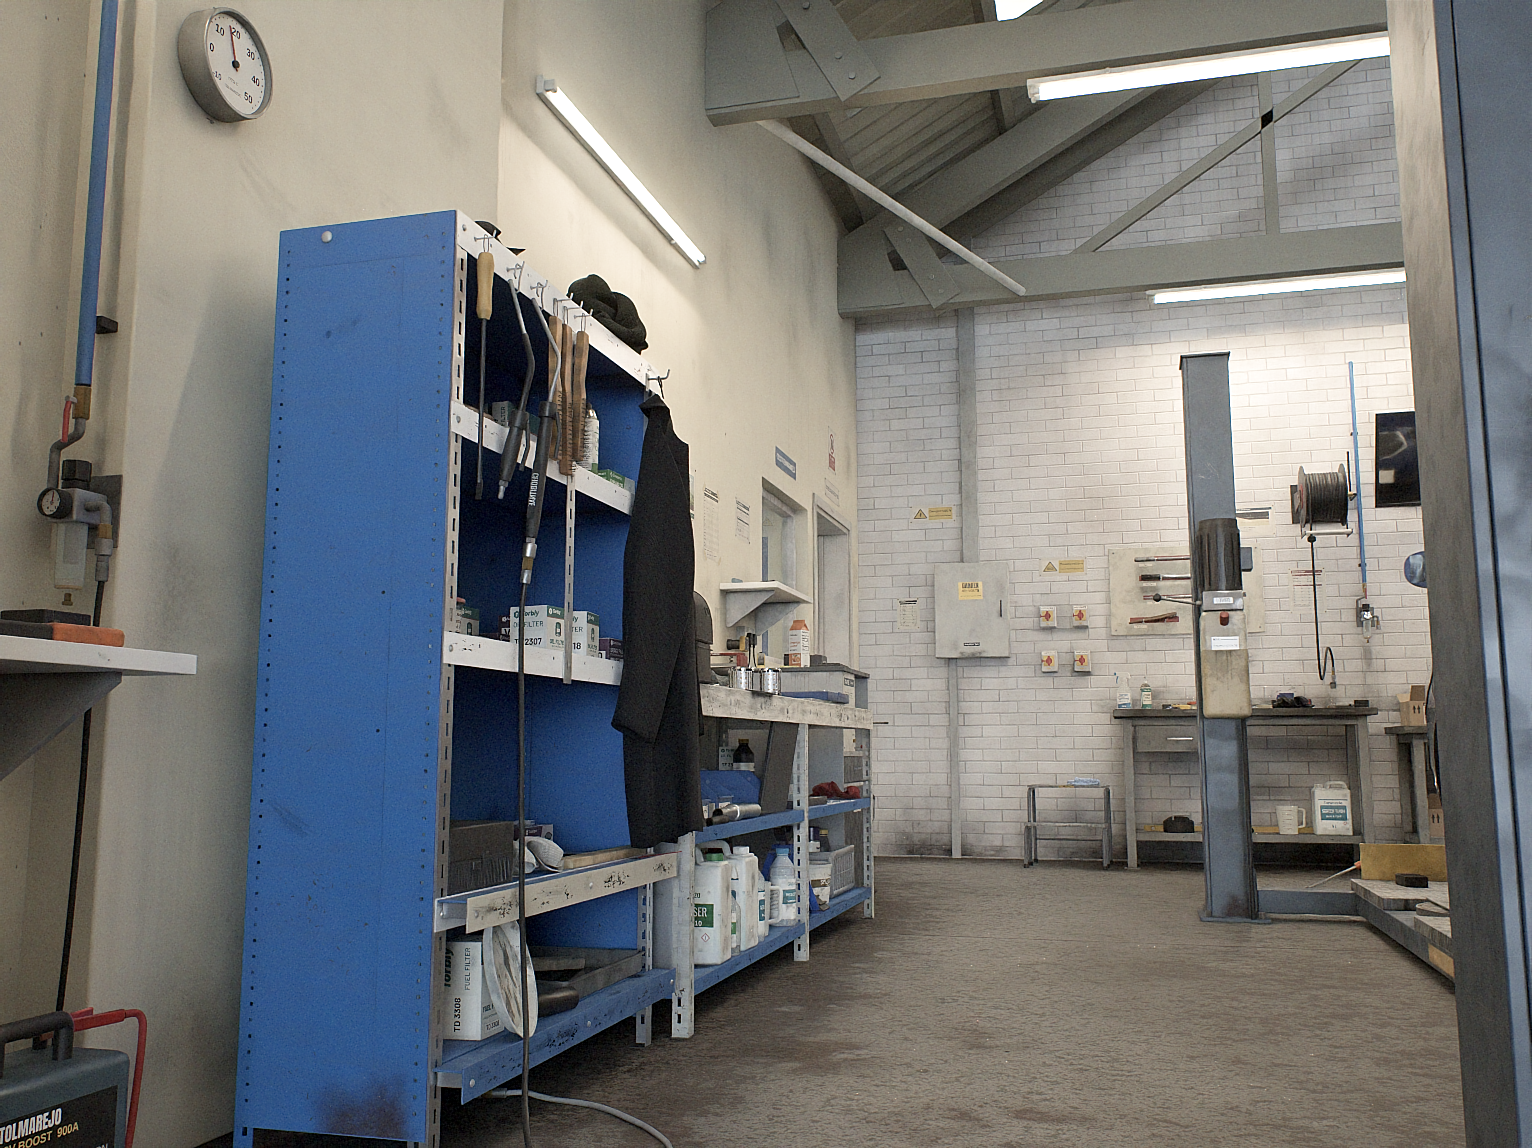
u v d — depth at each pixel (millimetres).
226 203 2376
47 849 2052
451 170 3195
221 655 2317
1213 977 3859
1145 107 8351
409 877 2102
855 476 8630
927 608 8437
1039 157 8065
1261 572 7904
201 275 2304
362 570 2199
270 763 2198
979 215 8552
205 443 2297
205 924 2252
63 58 2192
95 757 2050
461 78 3262
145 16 2219
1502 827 1021
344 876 2133
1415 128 1196
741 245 6173
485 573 3037
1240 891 5145
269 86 2424
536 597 3207
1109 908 5550
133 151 2187
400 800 2124
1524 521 1045
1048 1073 2713
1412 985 3724
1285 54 5094
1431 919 3933
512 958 2348
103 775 2044
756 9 5691
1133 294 8346
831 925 5019
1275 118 7739
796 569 7249
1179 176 7846
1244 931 4840
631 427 3198
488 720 3024
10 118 2081
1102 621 8133
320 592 2215
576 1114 2411
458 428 2213
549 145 4089
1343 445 7890
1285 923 5063
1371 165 8058
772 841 5478
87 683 1875
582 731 3129
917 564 8492
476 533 3002
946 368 8611
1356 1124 2341
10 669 1821
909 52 5475
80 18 2232
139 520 2136
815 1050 2924
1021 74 5355
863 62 5501
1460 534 1092
